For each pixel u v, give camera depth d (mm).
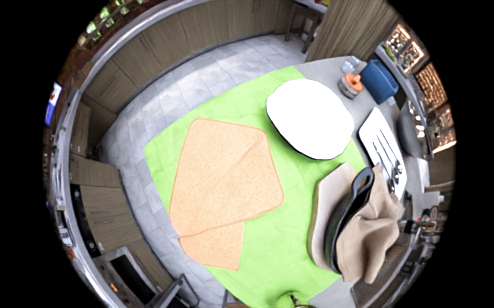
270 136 231
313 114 236
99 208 508
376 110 248
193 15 737
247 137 228
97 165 666
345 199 169
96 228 366
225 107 241
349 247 160
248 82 253
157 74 1262
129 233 723
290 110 230
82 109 459
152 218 992
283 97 205
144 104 1249
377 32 129
